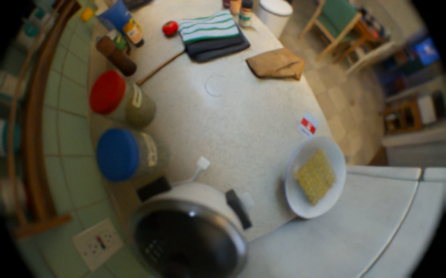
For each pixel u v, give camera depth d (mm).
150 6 405
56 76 146
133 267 179
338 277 93
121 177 170
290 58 326
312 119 346
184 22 358
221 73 362
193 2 402
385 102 1339
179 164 337
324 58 1374
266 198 329
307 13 1485
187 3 401
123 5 270
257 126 347
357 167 351
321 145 279
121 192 276
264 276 188
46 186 88
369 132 1275
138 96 248
